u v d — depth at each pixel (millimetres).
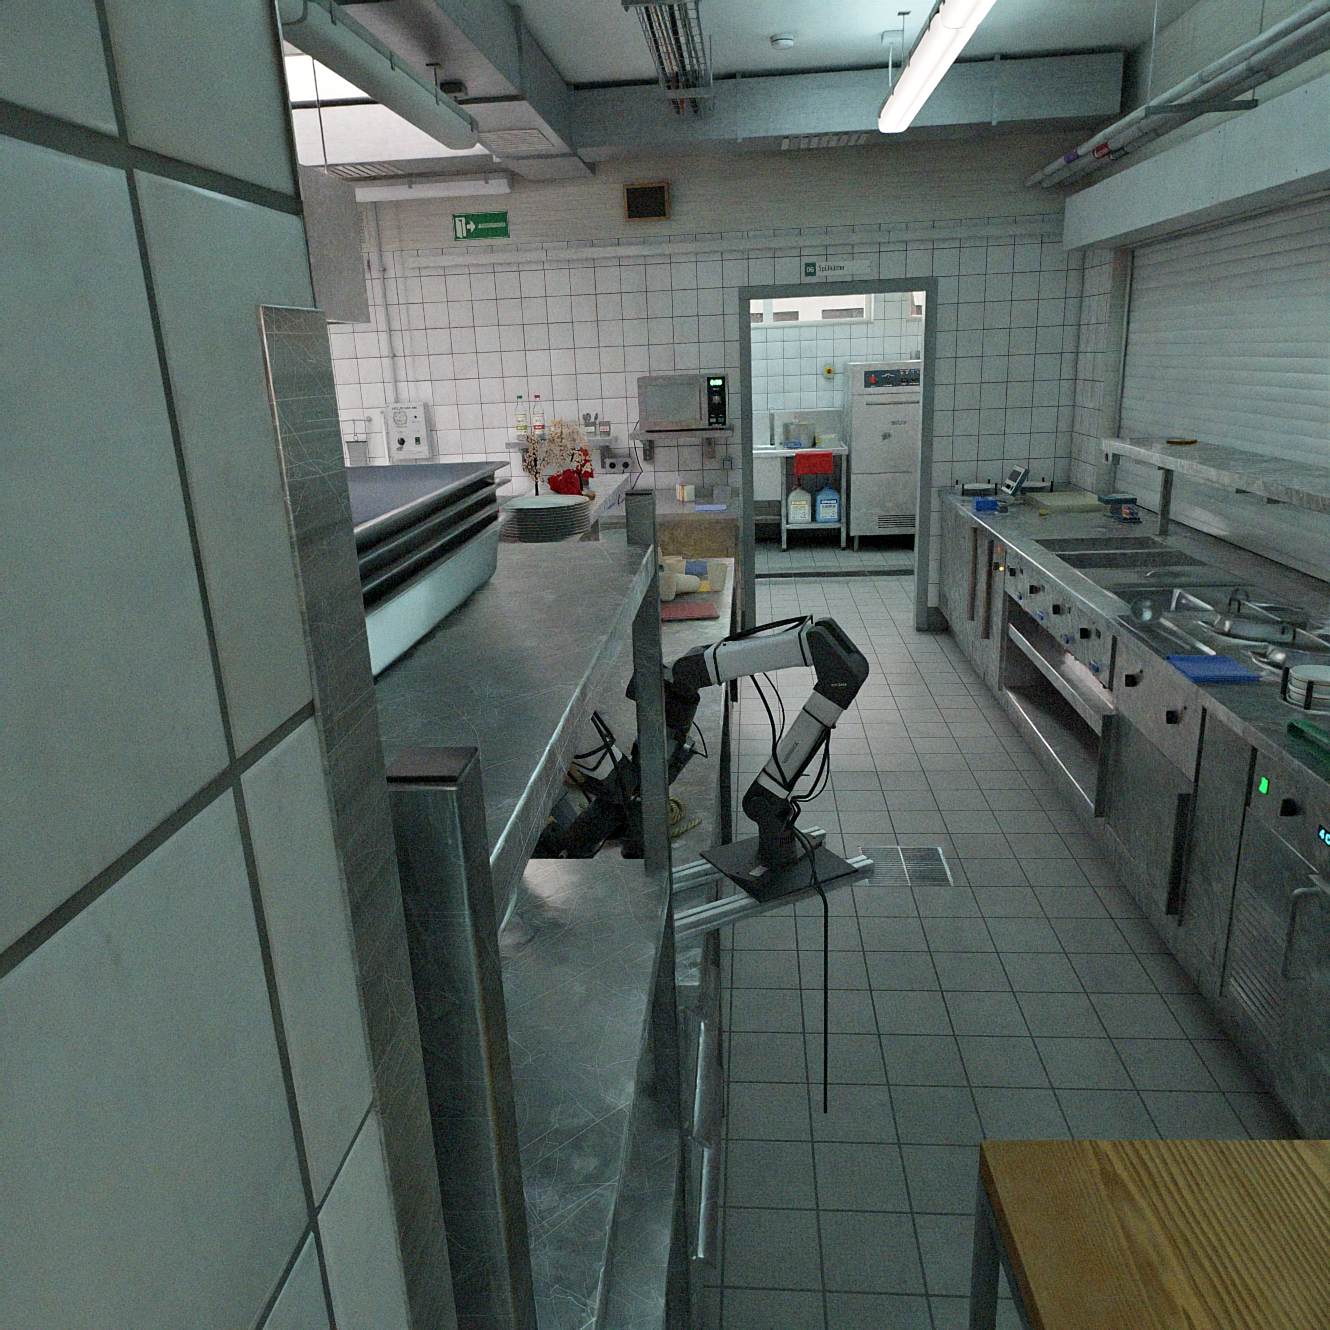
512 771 578
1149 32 4751
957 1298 1994
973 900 3403
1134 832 3237
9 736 194
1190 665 2778
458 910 431
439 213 6114
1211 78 3473
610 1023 1063
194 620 258
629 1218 1344
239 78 287
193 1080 255
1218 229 4404
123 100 235
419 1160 413
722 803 3123
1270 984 2343
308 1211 321
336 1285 337
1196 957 2739
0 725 191
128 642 231
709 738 2439
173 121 253
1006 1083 2562
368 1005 363
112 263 228
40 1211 200
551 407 6390
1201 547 4314
